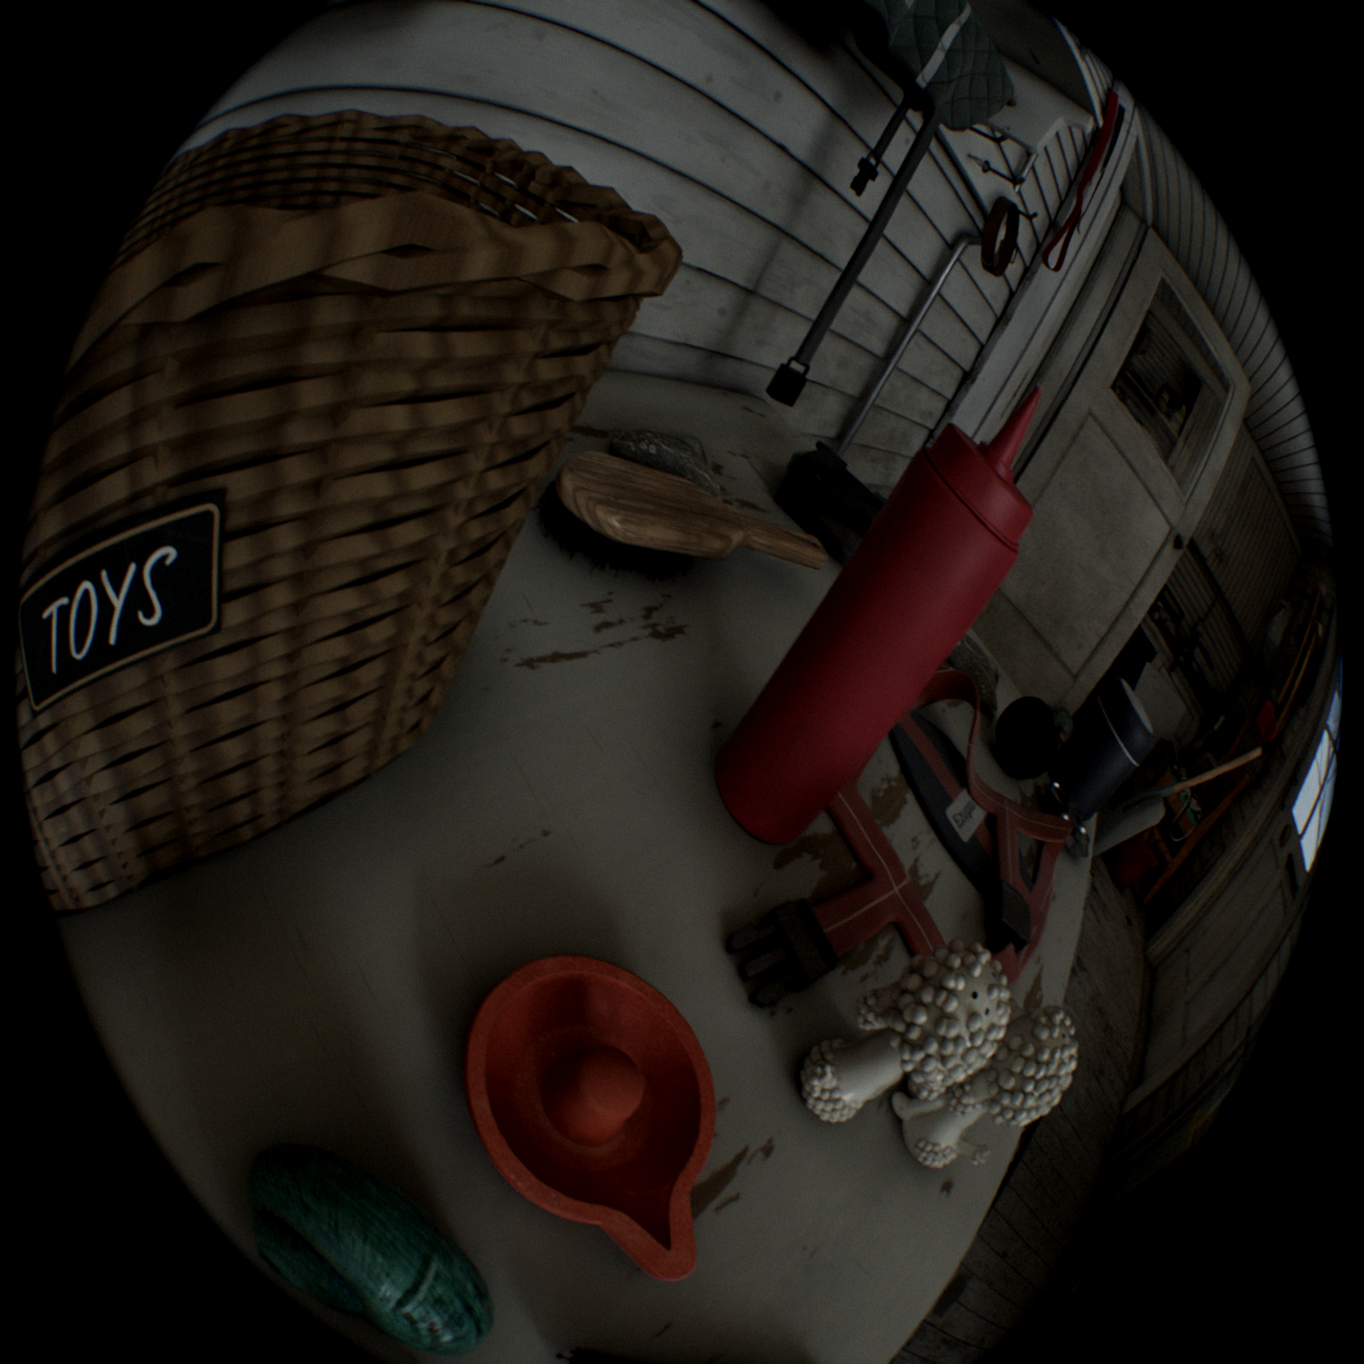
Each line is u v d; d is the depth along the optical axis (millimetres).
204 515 79
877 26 303
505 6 227
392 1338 70
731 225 534
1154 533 1946
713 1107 169
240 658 112
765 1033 220
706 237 526
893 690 234
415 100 258
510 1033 165
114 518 61
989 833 390
